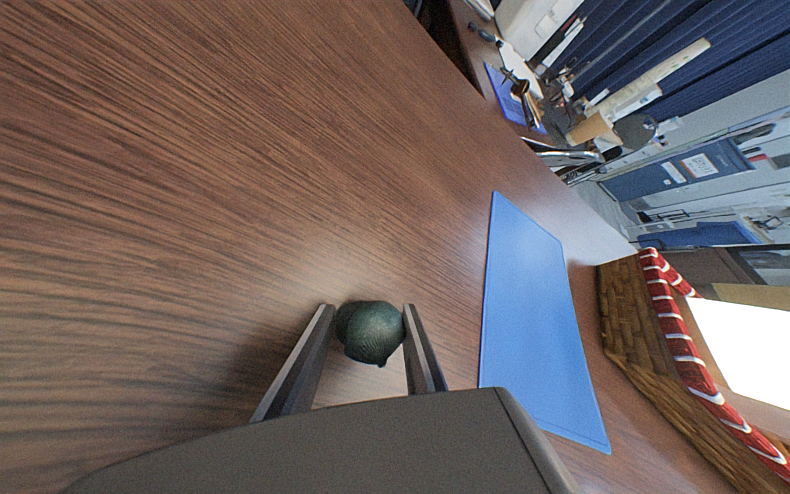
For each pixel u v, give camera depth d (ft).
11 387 0.252
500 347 0.607
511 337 0.648
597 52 4.097
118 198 0.319
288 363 0.210
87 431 0.258
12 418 0.248
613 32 3.893
